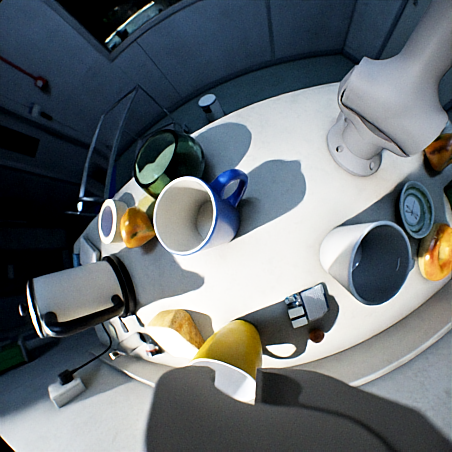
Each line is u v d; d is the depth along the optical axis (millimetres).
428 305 100
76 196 1755
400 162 150
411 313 117
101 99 800
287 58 1082
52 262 1681
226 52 918
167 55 753
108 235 269
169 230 158
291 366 168
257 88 1191
